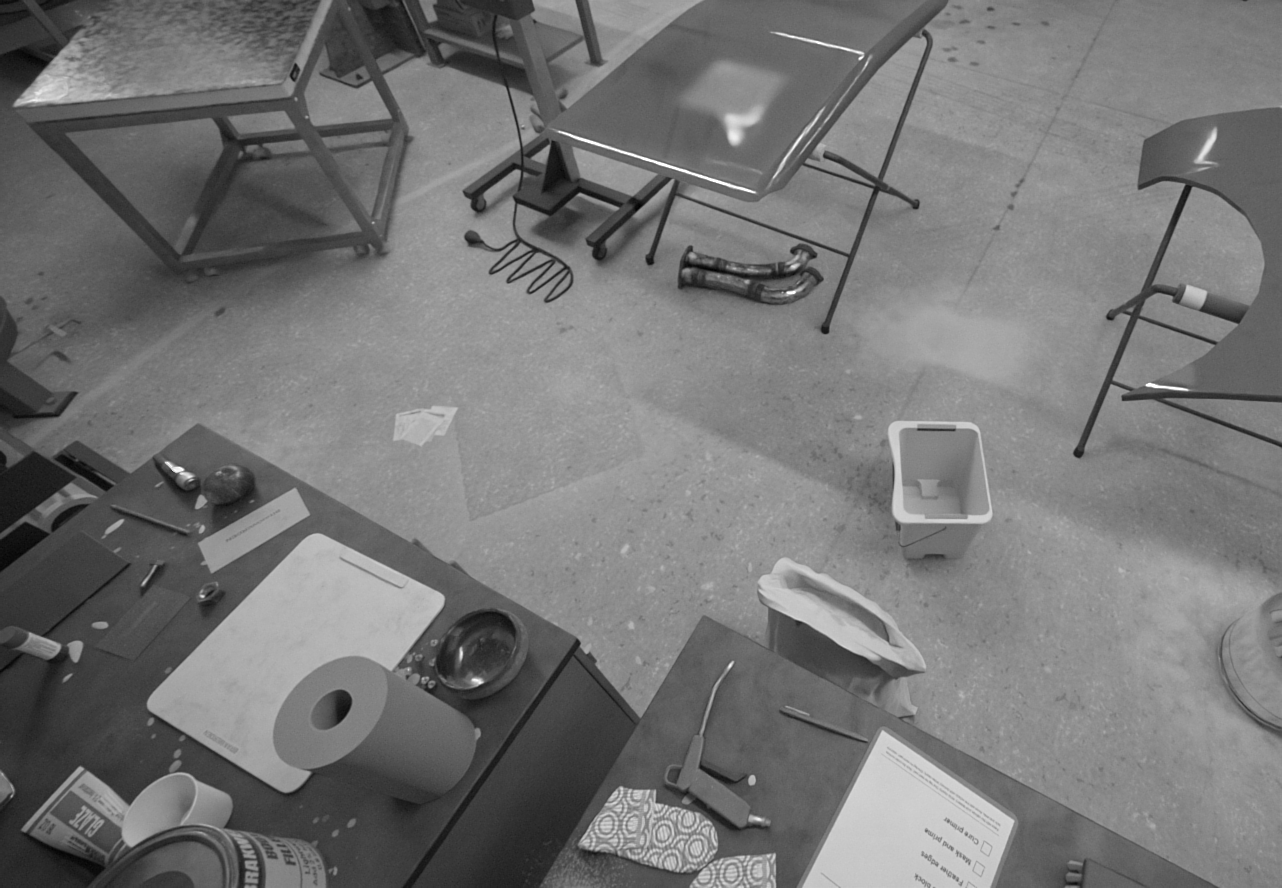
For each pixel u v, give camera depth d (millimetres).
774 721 1052
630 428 2414
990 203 3329
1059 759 1826
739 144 2026
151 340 2556
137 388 2419
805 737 1040
